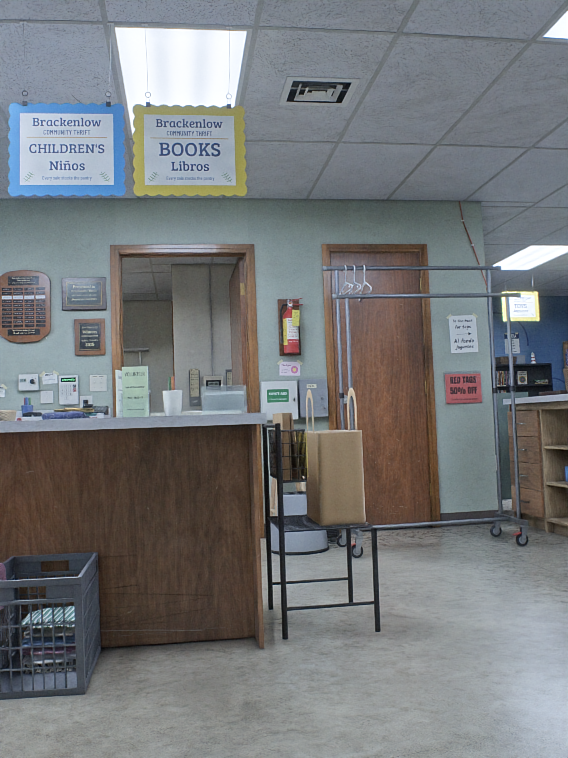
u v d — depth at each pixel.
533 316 8.248
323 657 2.467
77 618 2.195
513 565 3.837
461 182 5.050
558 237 6.733
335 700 2.077
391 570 3.850
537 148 4.419
